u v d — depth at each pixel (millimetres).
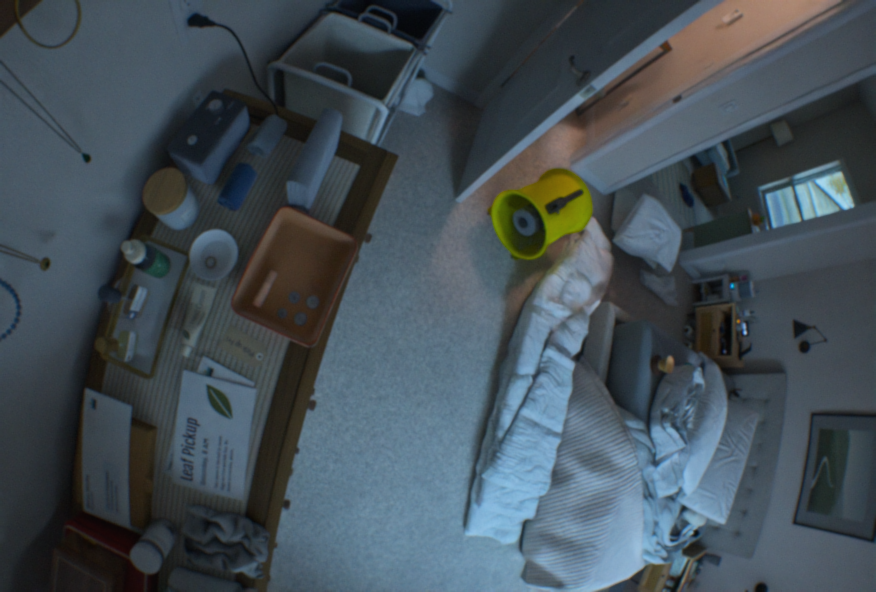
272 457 466
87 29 139
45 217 199
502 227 1573
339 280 534
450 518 1350
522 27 1158
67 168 211
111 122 258
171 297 426
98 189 289
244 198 479
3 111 95
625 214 2046
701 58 1173
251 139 472
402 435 1322
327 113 463
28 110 121
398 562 1213
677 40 1363
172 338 423
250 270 476
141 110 309
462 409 1452
